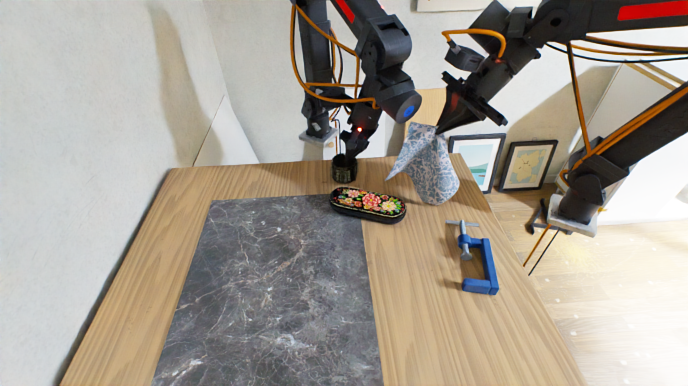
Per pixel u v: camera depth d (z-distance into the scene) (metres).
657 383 1.117
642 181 1.372
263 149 1.619
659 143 0.502
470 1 1.202
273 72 1.361
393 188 0.755
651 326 1.260
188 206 0.726
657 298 1.344
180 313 0.540
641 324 1.267
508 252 0.617
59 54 0.526
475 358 0.480
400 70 0.581
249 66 1.338
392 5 1.216
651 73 1.223
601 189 0.577
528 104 1.534
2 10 0.436
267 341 0.503
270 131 1.552
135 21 0.745
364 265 0.601
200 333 0.514
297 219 0.688
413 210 0.702
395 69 0.581
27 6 0.474
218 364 0.480
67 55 0.542
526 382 0.455
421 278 0.580
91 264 0.570
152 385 0.461
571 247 1.540
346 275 0.586
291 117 1.508
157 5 0.849
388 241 0.642
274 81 1.387
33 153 0.470
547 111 1.566
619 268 1.452
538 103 1.534
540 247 1.545
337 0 0.575
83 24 0.582
